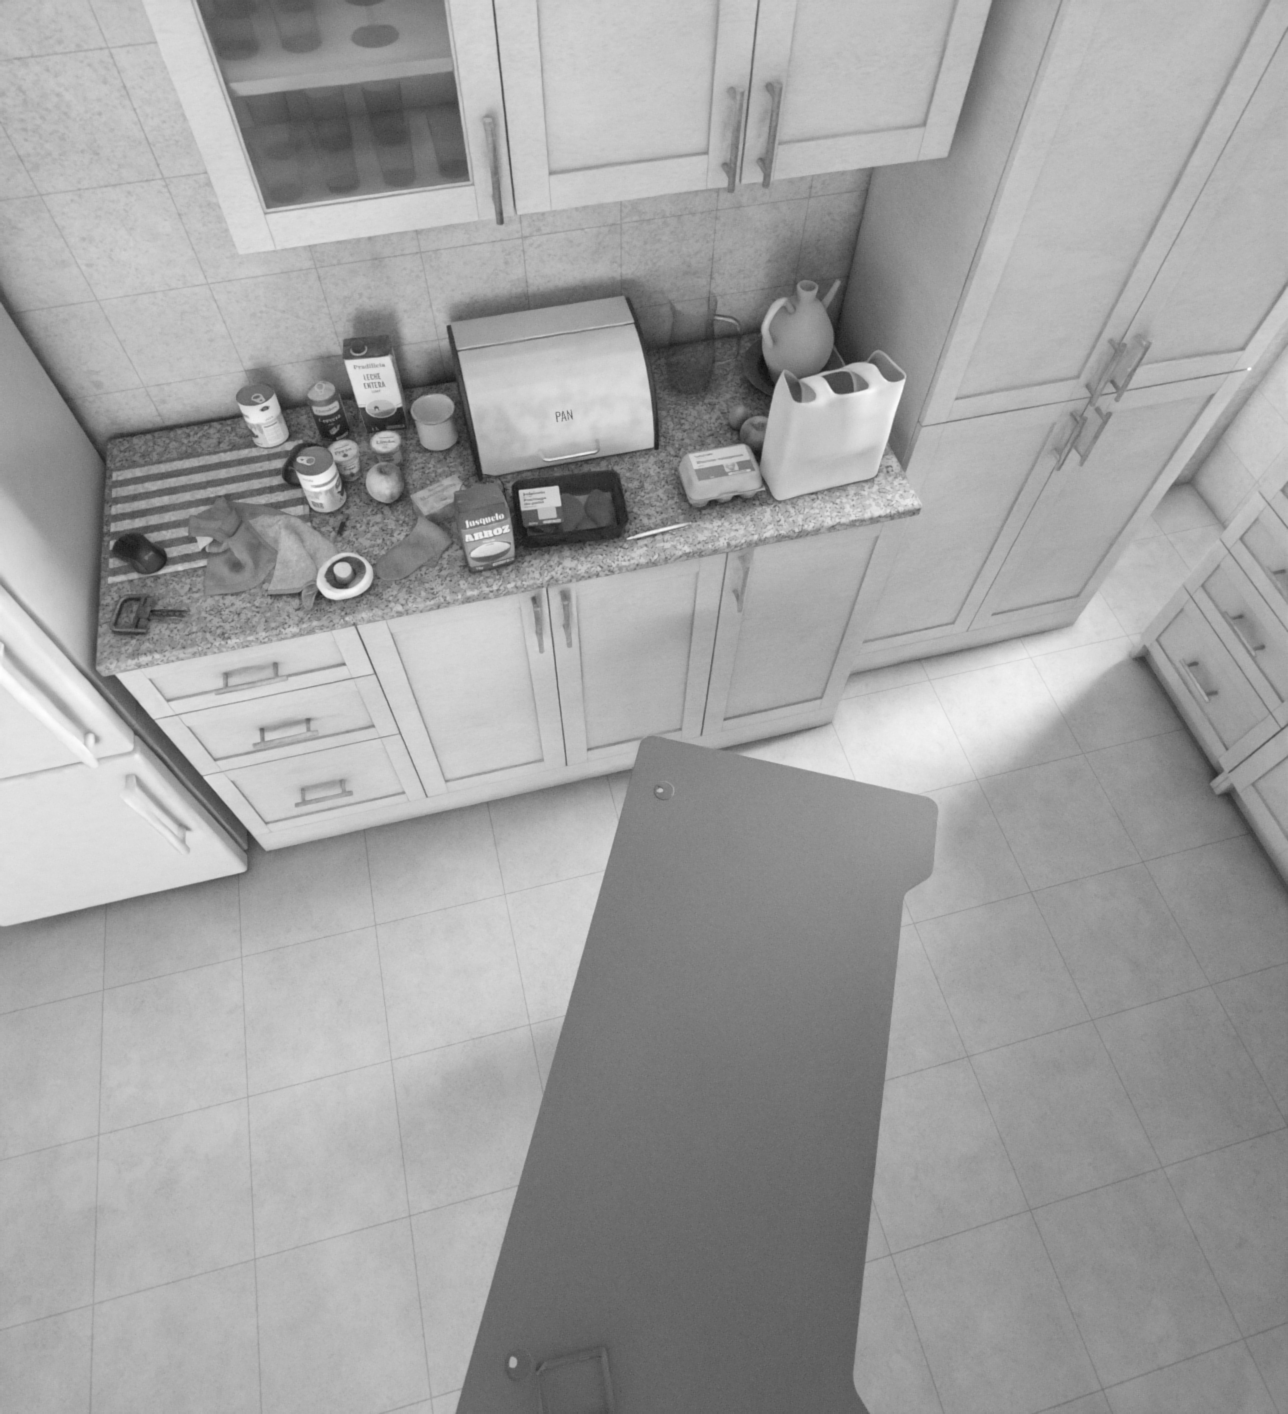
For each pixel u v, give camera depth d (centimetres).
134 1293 193.8
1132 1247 199.5
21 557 151.9
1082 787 255.7
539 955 230.9
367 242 175.4
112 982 226.4
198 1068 216.6
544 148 136.1
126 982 226.5
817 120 143.5
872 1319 192.6
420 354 198.8
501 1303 130.5
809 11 129.9
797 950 156.5
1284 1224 201.8
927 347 181.4
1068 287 169.8
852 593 212.2
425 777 232.1
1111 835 248.5
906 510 187.4
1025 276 165.1
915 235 176.9
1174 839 248.0
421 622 180.7
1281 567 217.0
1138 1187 205.4
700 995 152.6
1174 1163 207.9
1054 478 217.2
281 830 236.6
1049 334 178.6
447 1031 221.4
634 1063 147.1
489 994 226.0
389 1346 189.6
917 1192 204.7
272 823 232.3
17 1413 183.2
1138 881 241.9
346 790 229.3
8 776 177.8
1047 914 237.2
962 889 240.5
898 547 225.0
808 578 202.8
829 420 170.9
